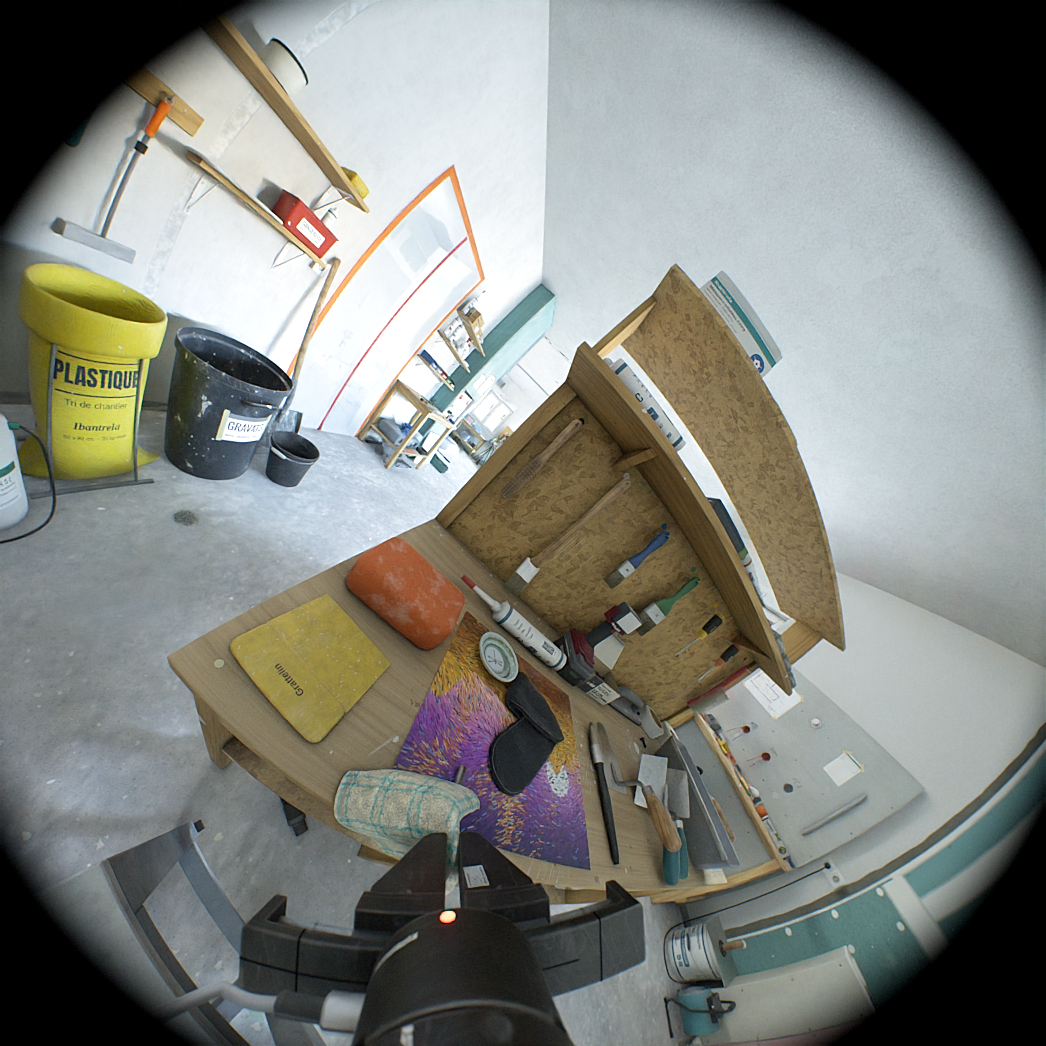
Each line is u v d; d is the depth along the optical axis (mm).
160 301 351
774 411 326
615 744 474
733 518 2721
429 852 81
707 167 436
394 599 267
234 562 674
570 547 626
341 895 281
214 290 493
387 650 260
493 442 7707
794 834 609
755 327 299
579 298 2009
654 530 588
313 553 1016
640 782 330
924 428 417
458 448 7022
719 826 347
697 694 753
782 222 425
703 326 325
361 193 516
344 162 423
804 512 398
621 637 697
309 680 168
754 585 447
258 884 196
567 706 455
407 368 1992
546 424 530
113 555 322
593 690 558
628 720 629
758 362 320
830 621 474
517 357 2980
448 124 458
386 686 227
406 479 2497
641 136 462
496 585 626
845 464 954
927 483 495
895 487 686
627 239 1094
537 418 524
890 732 551
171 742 262
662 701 774
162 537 478
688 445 2559
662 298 344
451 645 348
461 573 530
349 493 1550
